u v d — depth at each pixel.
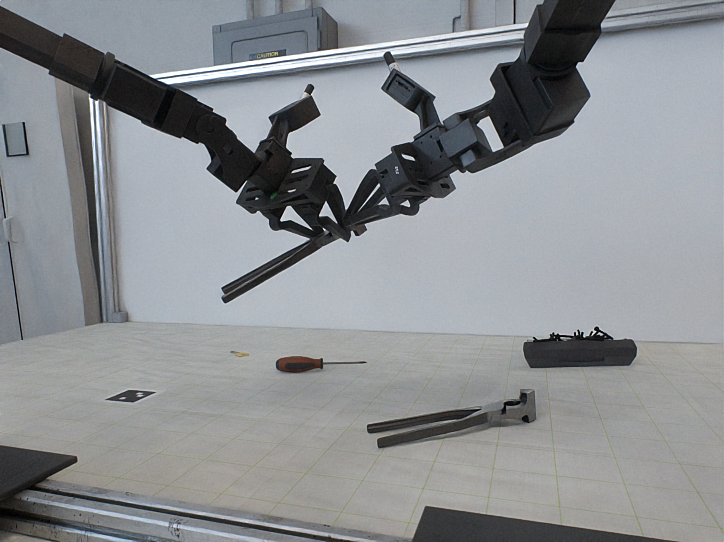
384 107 1.142
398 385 0.762
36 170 1.739
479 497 0.438
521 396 0.609
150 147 1.338
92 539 0.375
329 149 1.189
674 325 1.001
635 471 0.478
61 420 0.647
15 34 0.430
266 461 0.517
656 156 0.988
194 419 0.640
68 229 1.769
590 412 0.633
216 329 1.251
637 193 1.003
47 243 1.777
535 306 1.077
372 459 0.516
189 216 1.318
